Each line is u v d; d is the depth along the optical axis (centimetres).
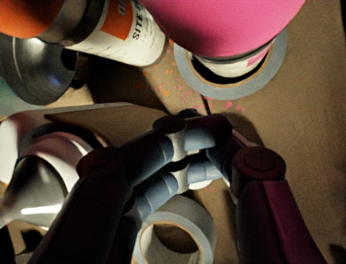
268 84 24.0
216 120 9.4
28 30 11.1
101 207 6.2
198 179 10.6
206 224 26.3
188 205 27.4
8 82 25.7
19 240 42.8
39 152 11.6
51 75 29.8
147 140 8.5
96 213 6.0
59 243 5.0
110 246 6.0
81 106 20.7
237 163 8.2
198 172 10.5
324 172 23.5
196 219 25.6
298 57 22.6
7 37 26.0
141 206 9.0
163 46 25.5
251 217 6.5
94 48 16.6
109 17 14.8
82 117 16.6
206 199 28.6
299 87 23.0
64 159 11.5
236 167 8.1
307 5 21.6
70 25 12.6
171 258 30.0
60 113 16.1
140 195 9.2
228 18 5.3
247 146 9.1
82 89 32.1
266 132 24.9
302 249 5.3
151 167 8.3
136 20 18.2
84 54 22.9
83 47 15.9
